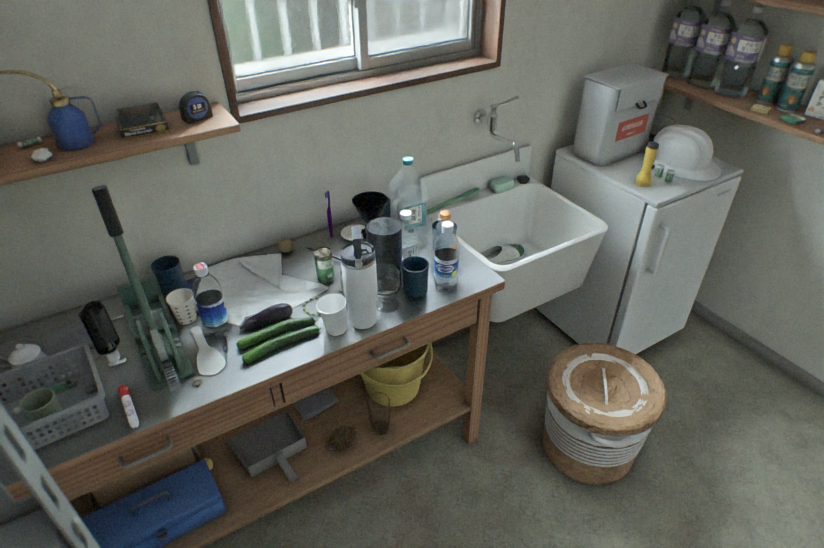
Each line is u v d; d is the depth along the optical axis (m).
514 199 2.277
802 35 2.016
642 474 2.101
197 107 1.418
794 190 2.210
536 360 2.562
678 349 2.609
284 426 2.011
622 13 2.169
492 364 2.545
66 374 1.408
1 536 0.357
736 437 2.226
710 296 2.698
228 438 1.974
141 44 1.387
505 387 2.439
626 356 2.078
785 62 1.997
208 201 1.693
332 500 2.028
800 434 2.236
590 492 2.045
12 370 1.333
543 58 2.082
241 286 1.710
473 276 1.742
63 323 1.588
